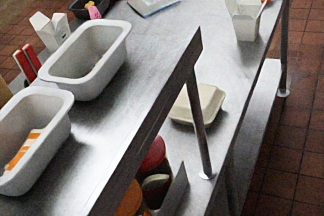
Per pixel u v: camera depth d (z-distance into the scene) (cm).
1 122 54.3
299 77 242.0
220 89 112.5
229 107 112.7
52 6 389.8
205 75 125.6
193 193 93.5
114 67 65.2
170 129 110.9
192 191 94.0
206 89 109.4
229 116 110.0
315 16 287.0
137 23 159.0
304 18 287.9
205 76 125.3
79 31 68.0
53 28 156.7
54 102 56.8
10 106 55.9
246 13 136.9
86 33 69.1
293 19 289.7
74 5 170.8
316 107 220.9
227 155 101.1
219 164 98.4
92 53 70.9
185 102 107.2
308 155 198.0
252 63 125.4
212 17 151.0
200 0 162.8
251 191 189.1
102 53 71.9
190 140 106.3
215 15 151.6
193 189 94.4
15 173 45.7
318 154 197.2
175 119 108.0
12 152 56.1
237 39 136.0
